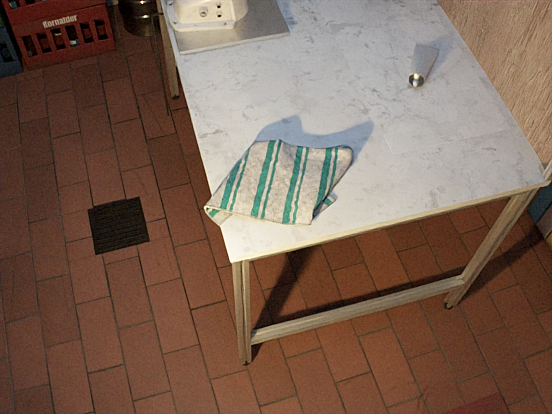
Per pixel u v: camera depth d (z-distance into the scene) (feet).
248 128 4.573
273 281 6.704
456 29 5.234
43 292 6.570
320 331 6.402
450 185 4.330
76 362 6.157
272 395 6.027
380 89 4.811
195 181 7.396
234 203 4.135
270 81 4.837
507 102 4.734
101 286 6.628
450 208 4.288
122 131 7.798
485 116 4.688
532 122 4.462
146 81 8.277
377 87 4.822
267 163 4.293
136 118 7.924
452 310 6.546
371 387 6.083
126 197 7.260
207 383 6.080
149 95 8.137
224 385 6.074
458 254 6.919
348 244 6.968
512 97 4.647
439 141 4.540
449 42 5.136
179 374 6.124
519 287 6.702
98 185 7.343
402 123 4.626
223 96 4.742
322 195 4.168
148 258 6.825
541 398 6.020
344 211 4.196
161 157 7.583
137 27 8.607
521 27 4.296
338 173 4.277
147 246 6.907
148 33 8.709
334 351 6.286
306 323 5.698
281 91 4.781
